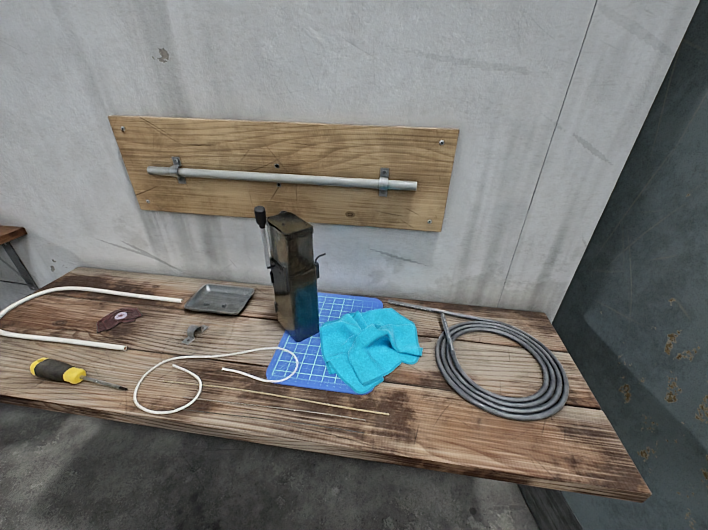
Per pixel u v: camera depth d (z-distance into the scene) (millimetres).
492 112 598
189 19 588
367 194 697
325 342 696
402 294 846
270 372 625
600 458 497
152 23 600
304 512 1143
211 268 891
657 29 506
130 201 813
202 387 596
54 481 1213
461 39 547
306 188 709
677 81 625
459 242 745
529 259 743
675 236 642
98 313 771
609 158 610
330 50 582
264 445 1346
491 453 501
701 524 621
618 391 783
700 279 603
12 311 771
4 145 780
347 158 662
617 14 503
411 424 540
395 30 554
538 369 648
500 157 636
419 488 1216
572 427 541
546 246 720
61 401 565
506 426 540
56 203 849
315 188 706
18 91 704
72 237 904
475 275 785
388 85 598
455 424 542
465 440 518
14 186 840
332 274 844
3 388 586
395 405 571
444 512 1151
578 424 546
